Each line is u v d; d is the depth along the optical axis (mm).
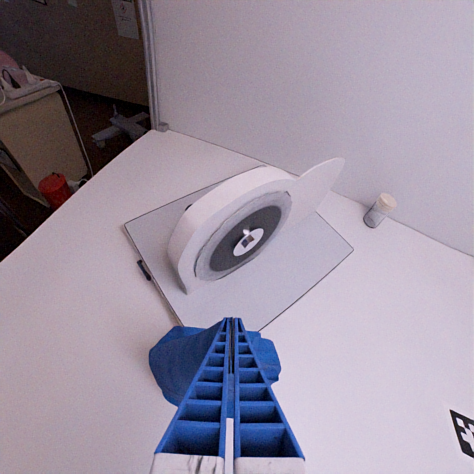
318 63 492
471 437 385
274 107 622
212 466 58
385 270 586
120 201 607
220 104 679
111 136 1986
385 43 415
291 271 489
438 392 420
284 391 400
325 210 683
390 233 670
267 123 668
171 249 326
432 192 586
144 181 659
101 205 592
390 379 426
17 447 306
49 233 522
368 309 515
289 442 67
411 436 372
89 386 360
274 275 479
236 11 474
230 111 685
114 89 2384
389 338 478
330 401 394
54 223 541
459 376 443
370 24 405
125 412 347
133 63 2069
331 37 444
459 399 418
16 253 479
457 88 419
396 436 369
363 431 369
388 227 683
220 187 304
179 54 601
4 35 2398
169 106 751
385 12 387
